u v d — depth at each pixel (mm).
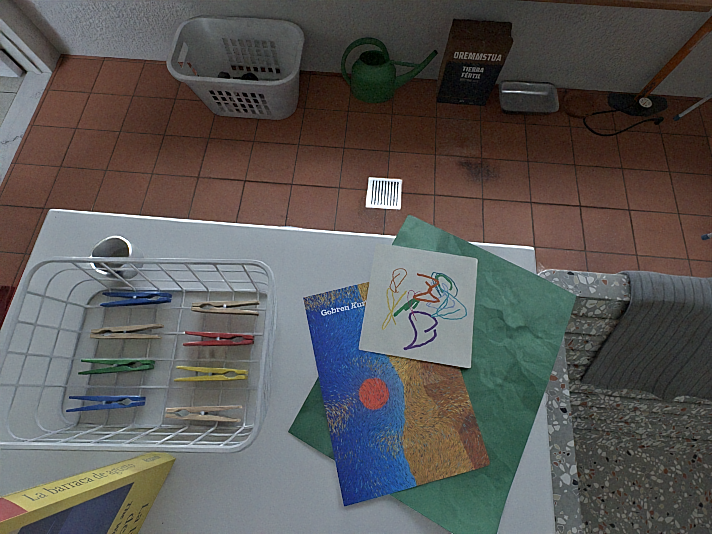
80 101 1691
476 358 396
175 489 356
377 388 386
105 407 366
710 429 645
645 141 1626
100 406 367
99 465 363
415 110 1678
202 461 364
